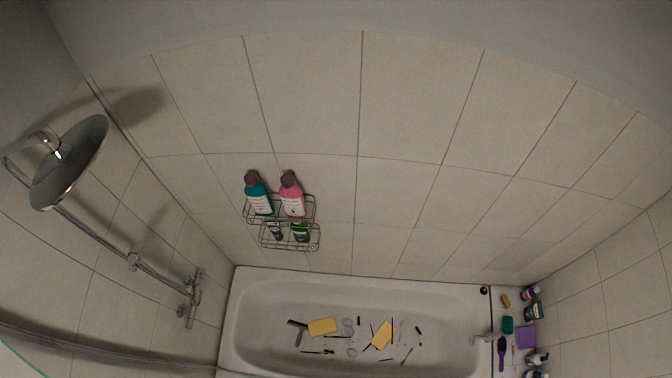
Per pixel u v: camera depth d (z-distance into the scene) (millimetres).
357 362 1940
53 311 495
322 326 2039
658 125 409
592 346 1014
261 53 509
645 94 359
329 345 1996
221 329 1660
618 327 859
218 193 1044
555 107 514
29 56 279
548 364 1356
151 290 974
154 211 966
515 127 607
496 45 422
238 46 489
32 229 424
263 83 586
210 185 995
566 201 831
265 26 448
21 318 380
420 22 417
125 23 383
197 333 1355
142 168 858
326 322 2054
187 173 929
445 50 463
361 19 428
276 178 935
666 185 579
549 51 392
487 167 766
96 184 645
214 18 419
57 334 501
